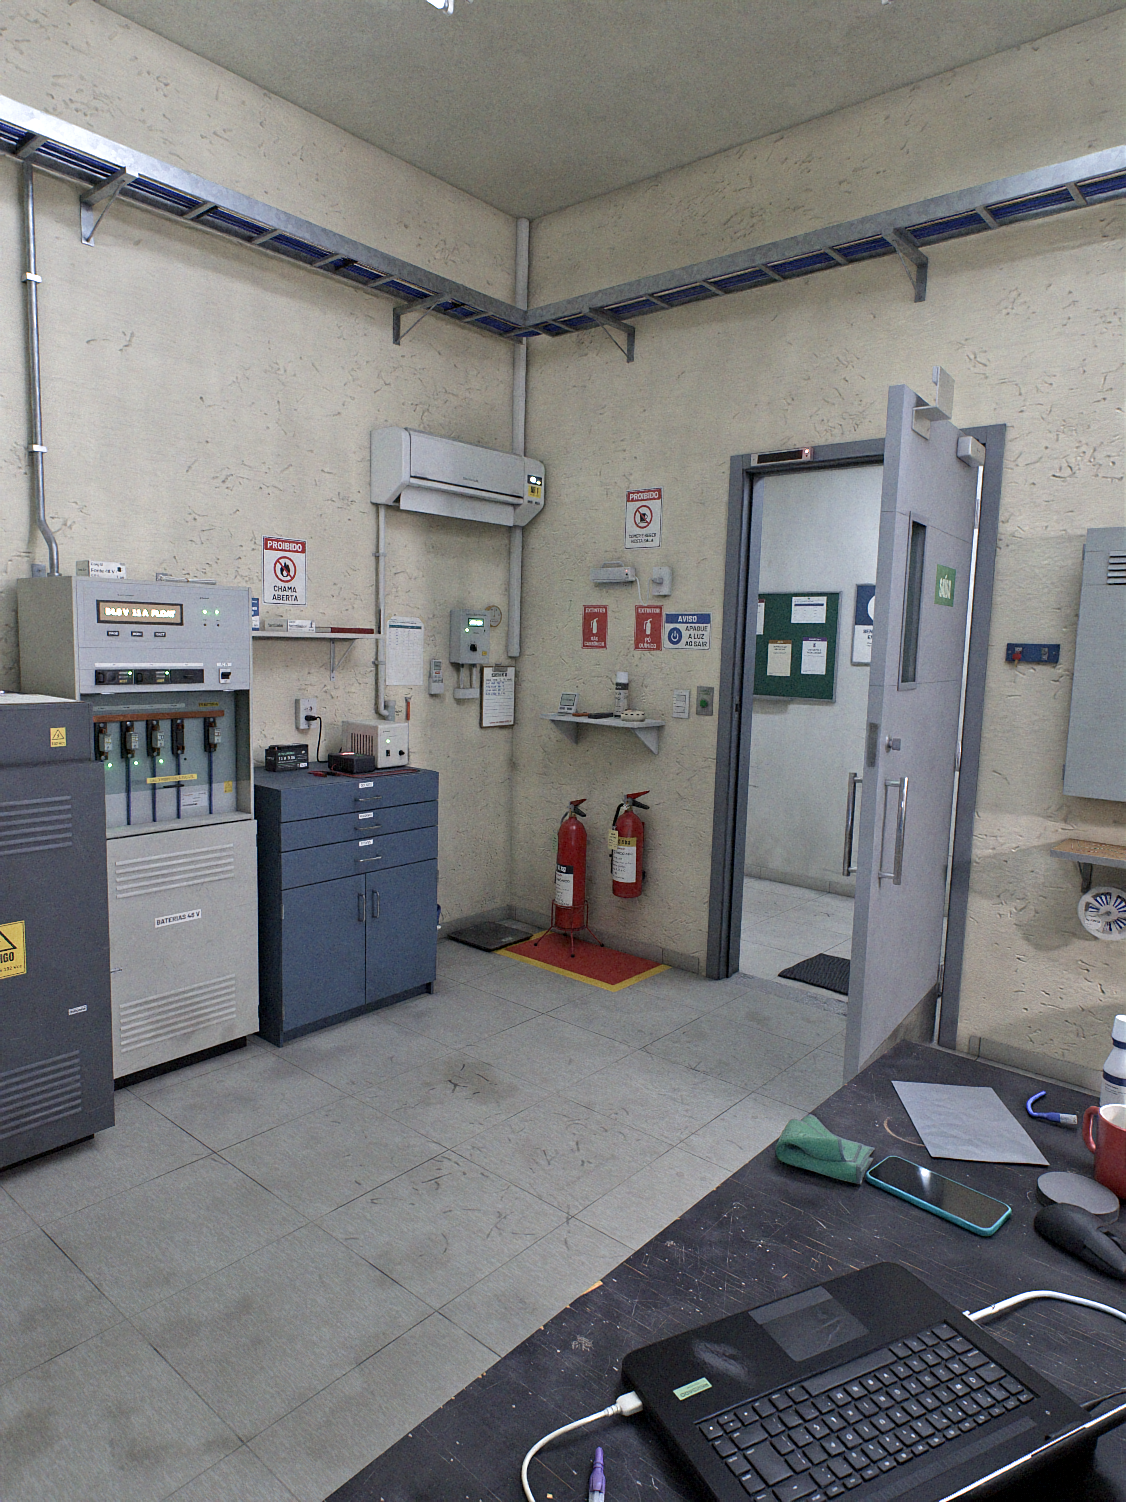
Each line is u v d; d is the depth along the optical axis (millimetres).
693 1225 1097
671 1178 2520
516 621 4580
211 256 3300
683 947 4127
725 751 3900
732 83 3271
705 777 3991
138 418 3165
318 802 3241
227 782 3154
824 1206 1142
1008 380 3115
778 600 5553
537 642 4556
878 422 3405
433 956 3725
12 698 2515
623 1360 861
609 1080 3070
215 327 3336
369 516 3917
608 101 3402
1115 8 2837
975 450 2948
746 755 3994
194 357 3289
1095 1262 1039
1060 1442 550
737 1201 1147
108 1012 2540
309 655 3763
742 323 3728
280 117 3444
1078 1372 889
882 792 2610
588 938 4469
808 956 4350
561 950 4335
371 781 3406
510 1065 3158
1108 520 2957
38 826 2359
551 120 3537
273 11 2959
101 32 2961
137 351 3141
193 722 3043
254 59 3211
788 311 3599
